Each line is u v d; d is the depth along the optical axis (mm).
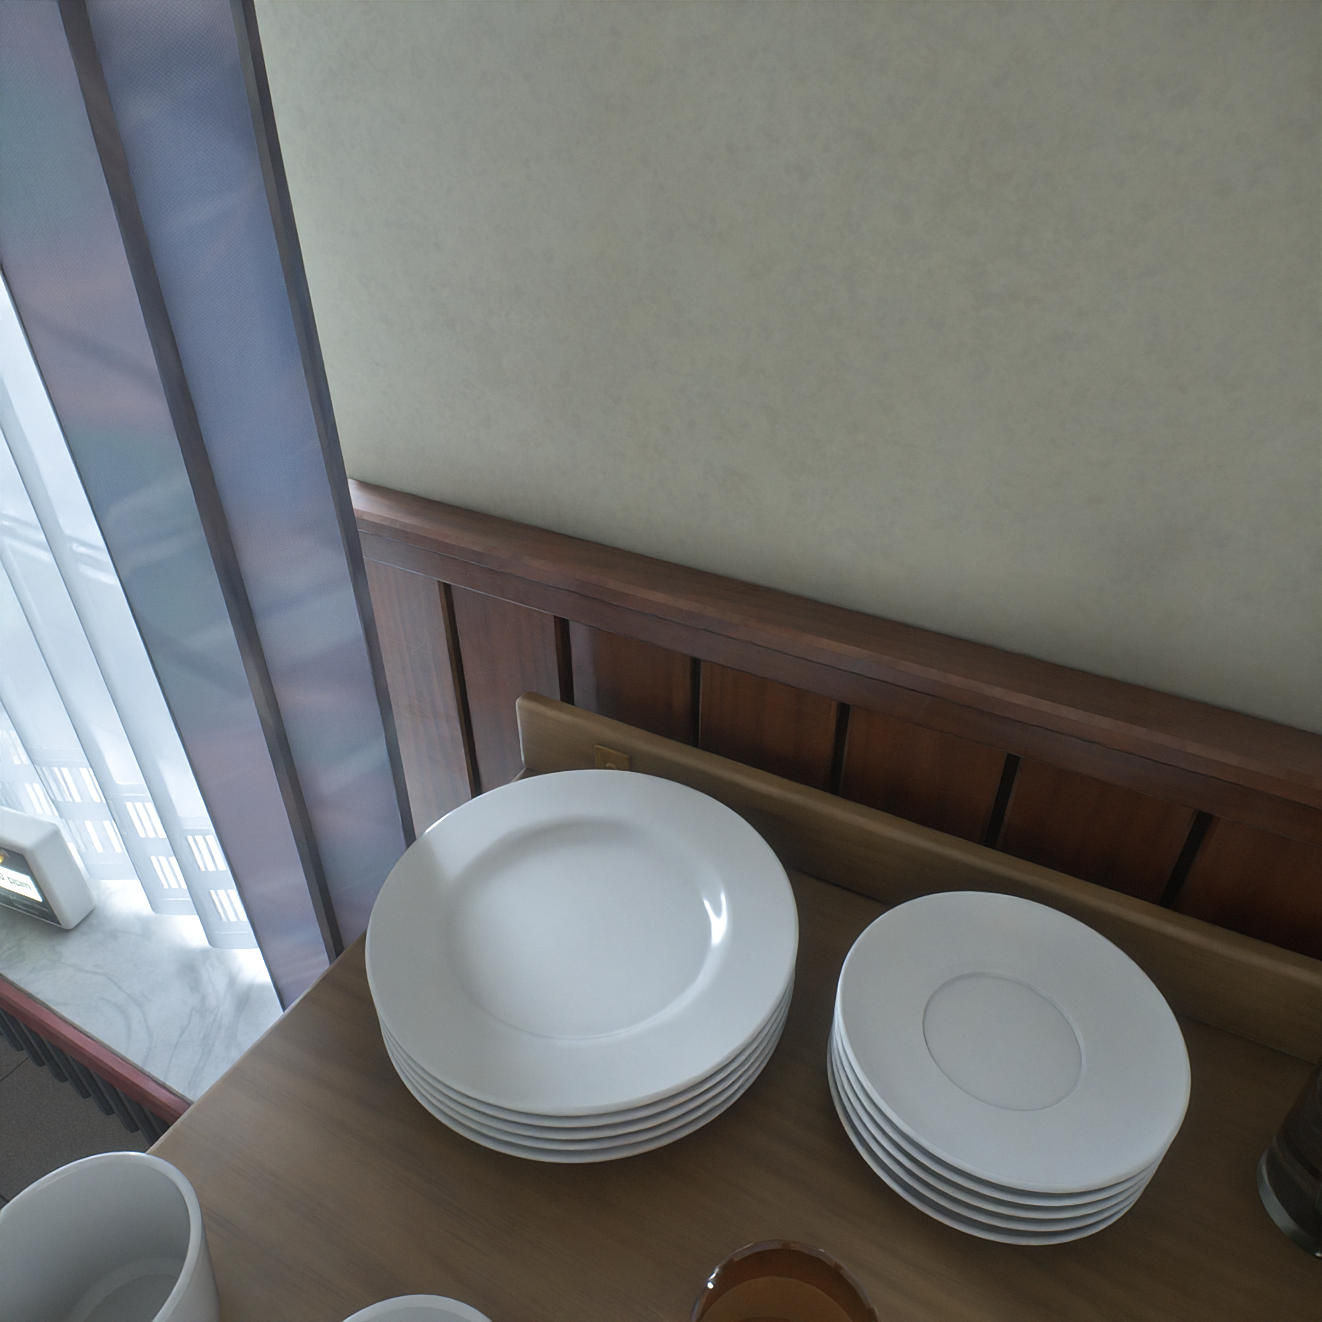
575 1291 375
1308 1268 379
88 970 809
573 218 483
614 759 573
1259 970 438
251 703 516
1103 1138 370
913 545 486
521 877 493
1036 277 396
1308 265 351
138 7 304
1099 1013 417
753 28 399
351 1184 409
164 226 341
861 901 535
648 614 554
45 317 404
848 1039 397
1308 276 352
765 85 408
